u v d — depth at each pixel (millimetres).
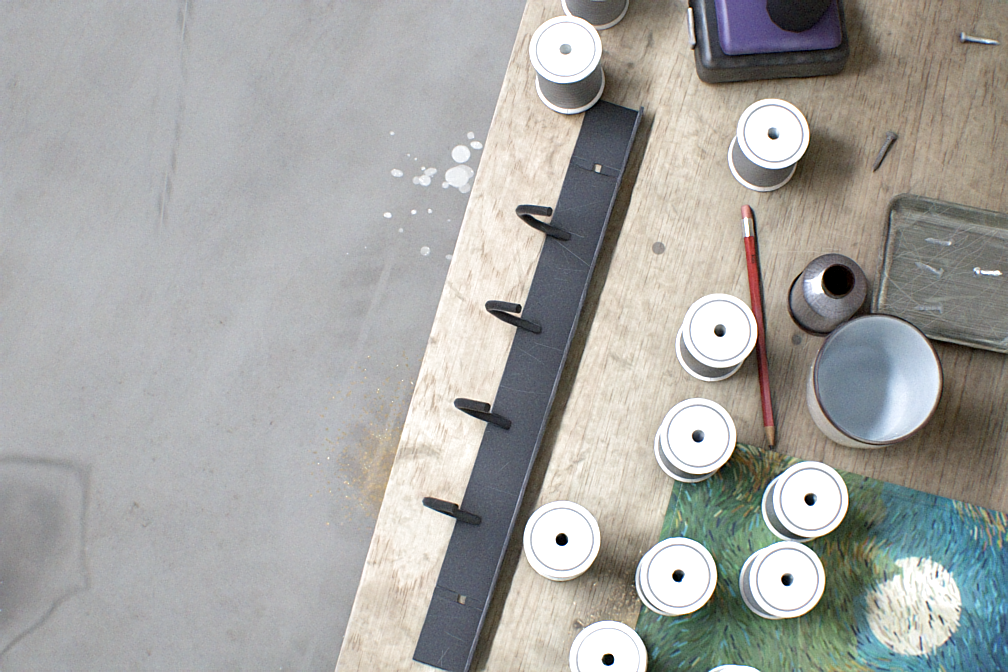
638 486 1174
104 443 2066
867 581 1156
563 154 1219
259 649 2016
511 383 1186
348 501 2047
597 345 1193
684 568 1100
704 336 1130
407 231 2106
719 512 1168
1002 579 1154
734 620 1154
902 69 1226
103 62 2156
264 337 2086
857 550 1161
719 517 1167
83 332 2092
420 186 2117
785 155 1151
